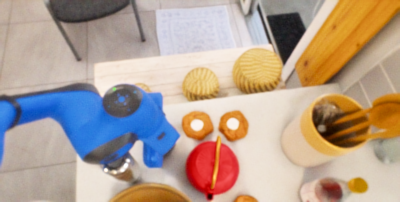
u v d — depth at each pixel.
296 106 0.949
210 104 0.936
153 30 2.157
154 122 0.562
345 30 0.878
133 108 0.468
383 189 0.842
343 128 0.787
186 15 2.230
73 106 0.508
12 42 2.044
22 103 0.439
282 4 2.344
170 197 0.723
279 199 0.814
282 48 2.133
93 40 2.088
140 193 0.716
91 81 1.937
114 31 2.134
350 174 0.856
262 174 0.843
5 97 0.425
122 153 0.533
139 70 1.134
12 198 1.587
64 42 2.067
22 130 1.761
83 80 1.937
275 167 0.854
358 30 0.820
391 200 0.829
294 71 1.331
